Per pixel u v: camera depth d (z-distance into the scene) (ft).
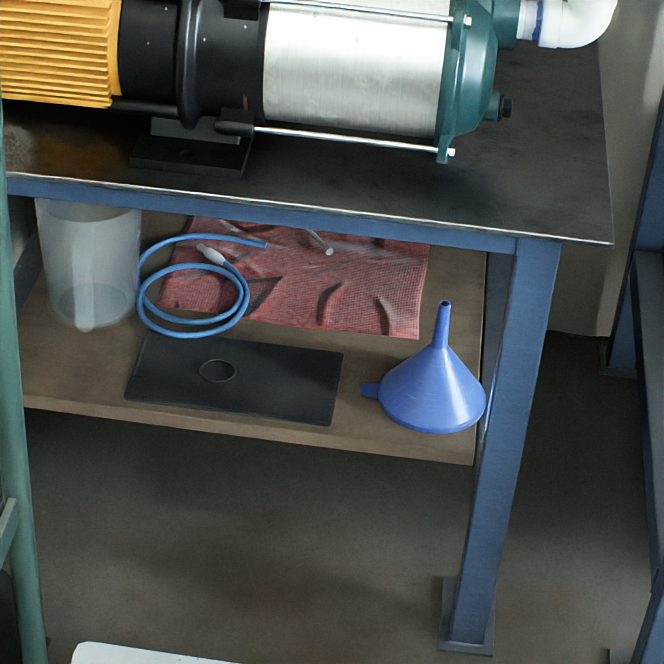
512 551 5.541
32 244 5.807
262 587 5.305
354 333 5.388
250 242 5.780
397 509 5.684
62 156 4.135
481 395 5.085
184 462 5.811
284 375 5.151
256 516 5.598
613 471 5.944
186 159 4.101
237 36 3.906
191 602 5.220
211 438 5.937
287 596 5.279
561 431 6.125
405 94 3.944
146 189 4.037
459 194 4.116
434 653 5.108
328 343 5.330
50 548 5.377
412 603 5.294
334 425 4.969
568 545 5.585
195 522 5.547
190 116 4.070
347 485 5.773
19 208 6.473
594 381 6.412
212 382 5.080
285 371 5.169
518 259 4.154
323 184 4.106
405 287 5.641
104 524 5.500
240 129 4.084
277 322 5.405
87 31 3.933
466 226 3.993
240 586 5.301
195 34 3.907
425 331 5.429
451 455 4.920
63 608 5.146
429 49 3.886
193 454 5.853
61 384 5.036
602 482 5.887
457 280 5.707
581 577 5.452
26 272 5.651
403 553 5.495
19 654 4.635
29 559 4.206
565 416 6.206
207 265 5.628
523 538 5.601
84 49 3.958
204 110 4.102
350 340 5.353
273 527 5.557
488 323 5.597
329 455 5.907
